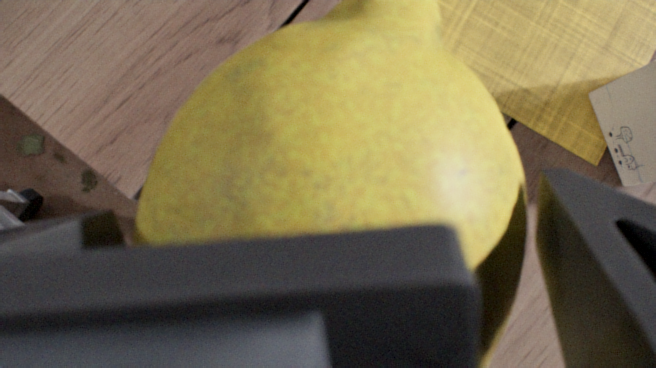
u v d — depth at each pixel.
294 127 0.080
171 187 0.089
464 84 0.092
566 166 0.375
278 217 0.078
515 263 0.094
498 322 0.094
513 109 0.376
